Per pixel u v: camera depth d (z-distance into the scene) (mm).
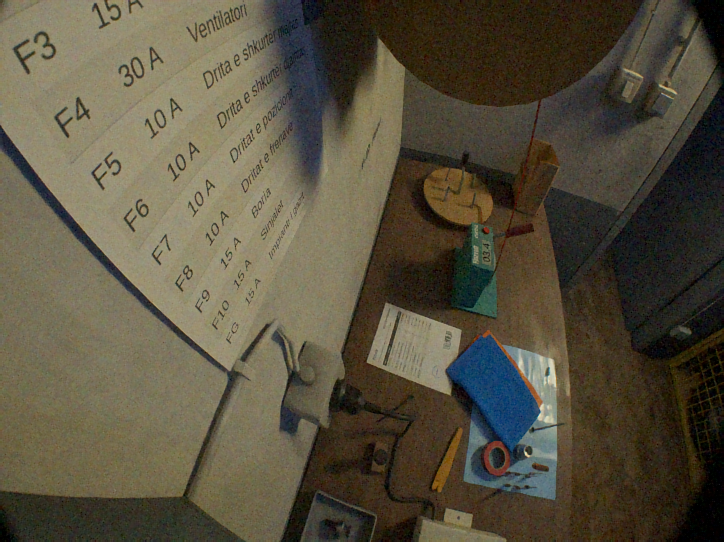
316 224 308
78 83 56
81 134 62
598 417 1074
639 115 524
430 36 191
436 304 653
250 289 188
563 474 393
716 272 694
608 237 846
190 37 93
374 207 667
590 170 723
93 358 81
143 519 86
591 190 766
